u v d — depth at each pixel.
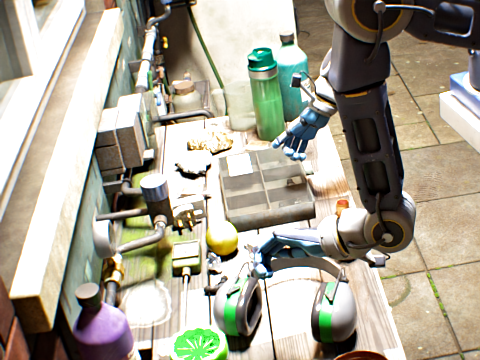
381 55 0.973
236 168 1.769
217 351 1.150
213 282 1.493
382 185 1.061
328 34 4.996
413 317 2.602
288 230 1.155
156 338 1.365
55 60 1.650
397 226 1.069
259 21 3.259
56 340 1.198
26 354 1.028
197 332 1.207
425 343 2.485
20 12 1.409
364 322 1.350
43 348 1.110
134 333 1.382
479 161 3.434
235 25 3.253
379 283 1.439
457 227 3.021
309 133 1.644
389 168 1.037
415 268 2.830
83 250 1.395
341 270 1.335
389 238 1.070
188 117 2.495
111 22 2.011
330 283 1.314
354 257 1.116
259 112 1.928
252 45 3.310
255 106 1.928
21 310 1.025
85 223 1.446
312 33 5.042
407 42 4.749
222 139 1.945
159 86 2.444
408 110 3.937
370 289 1.427
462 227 3.017
